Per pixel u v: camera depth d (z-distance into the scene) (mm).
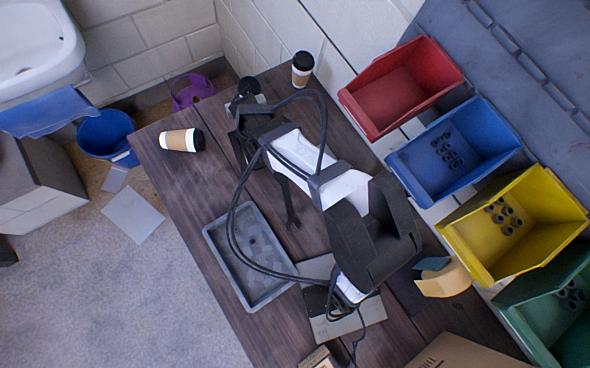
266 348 609
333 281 400
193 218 673
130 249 1414
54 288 1325
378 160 779
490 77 397
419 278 676
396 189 275
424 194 401
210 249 657
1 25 831
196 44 1451
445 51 435
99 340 1284
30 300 1299
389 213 281
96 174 1505
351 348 629
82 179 1489
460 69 424
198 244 657
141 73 1410
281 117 436
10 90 741
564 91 333
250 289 638
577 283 423
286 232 689
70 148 1530
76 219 1427
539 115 369
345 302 484
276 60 1036
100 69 1261
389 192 272
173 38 1339
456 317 676
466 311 683
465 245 386
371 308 644
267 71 824
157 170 698
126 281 1369
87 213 1441
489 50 380
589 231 390
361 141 790
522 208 450
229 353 1329
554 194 395
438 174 452
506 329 688
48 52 918
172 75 1543
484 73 402
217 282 637
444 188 446
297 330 627
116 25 1132
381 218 303
